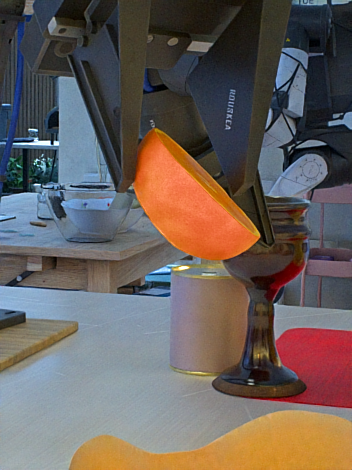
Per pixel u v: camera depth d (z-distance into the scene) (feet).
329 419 2.179
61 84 18.312
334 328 4.343
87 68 1.870
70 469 1.956
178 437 2.936
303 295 15.919
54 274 9.930
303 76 9.996
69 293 4.964
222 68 1.960
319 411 3.207
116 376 3.543
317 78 10.584
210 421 3.083
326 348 3.980
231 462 2.199
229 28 1.945
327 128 10.786
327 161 10.813
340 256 17.087
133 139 1.778
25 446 2.842
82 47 1.891
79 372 3.585
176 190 1.737
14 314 4.132
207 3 1.900
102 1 1.811
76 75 1.898
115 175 1.816
